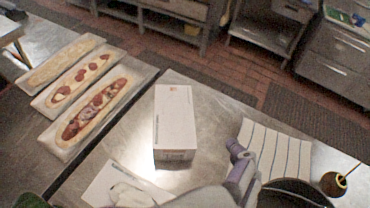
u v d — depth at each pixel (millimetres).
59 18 2817
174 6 2062
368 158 1701
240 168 146
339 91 2015
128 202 414
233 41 2763
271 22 2742
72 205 481
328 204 438
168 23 2596
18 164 526
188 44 2587
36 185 497
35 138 591
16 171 511
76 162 586
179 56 2401
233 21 2343
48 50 890
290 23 2598
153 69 860
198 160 613
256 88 2181
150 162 593
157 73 859
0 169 505
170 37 2657
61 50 879
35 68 786
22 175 507
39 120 636
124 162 583
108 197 436
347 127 1948
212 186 121
